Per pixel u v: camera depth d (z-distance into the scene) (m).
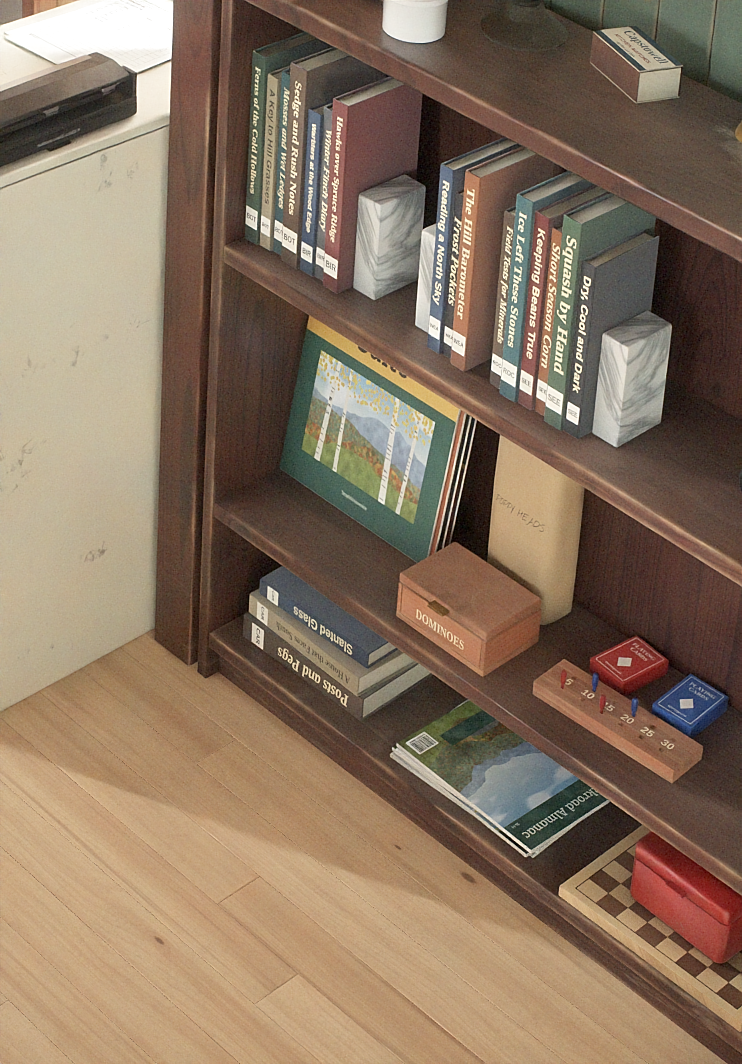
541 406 3.235
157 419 3.781
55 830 3.536
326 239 3.441
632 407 3.179
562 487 3.434
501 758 3.587
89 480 3.714
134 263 3.631
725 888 3.280
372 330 3.381
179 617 3.846
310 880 3.496
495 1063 3.238
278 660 3.764
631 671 3.422
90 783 3.626
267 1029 3.255
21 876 3.453
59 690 3.795
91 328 3.610
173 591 3.840
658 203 2.916
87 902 3.422
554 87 3.130
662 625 3.470
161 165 3.604
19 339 3.510
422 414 3.597
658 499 3.098
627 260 3.145
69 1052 3.192
